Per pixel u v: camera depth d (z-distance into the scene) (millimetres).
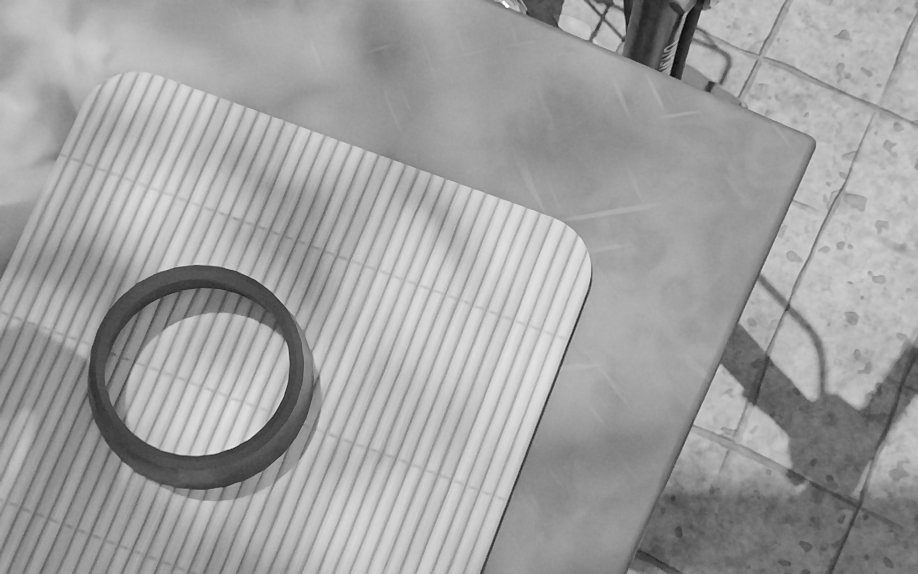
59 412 902
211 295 918
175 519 890
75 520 889
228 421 902
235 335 913
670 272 929
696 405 912
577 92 952
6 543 886
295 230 928
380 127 946
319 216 930
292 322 892
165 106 943
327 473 897
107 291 918
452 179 939
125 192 931
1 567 883
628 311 923
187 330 914
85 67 952
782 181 942
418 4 963
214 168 935
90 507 891
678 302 925
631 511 898
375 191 934
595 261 929
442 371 911
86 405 903
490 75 954
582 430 907
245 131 941
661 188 940
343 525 890
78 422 901
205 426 902
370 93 950
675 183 941
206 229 927
